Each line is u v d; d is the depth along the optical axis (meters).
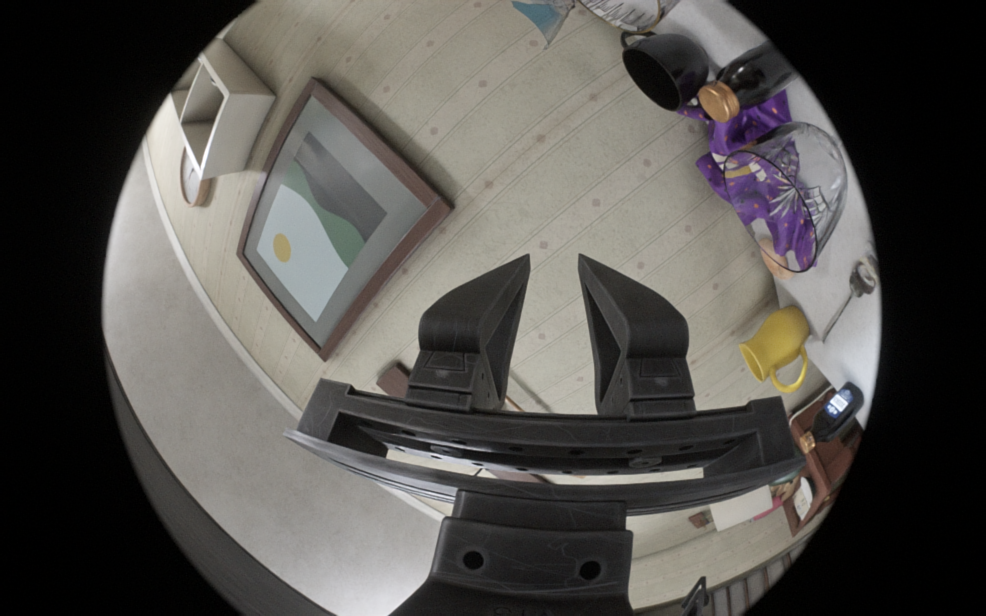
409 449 0.087
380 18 0.272
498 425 0.064
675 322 0.065
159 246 0.535
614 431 0.058
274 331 0.663
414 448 0.086
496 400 0.102
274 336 0.673
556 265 0.448
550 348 0.521
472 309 0.083
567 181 0.384
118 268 0.311
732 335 0.434
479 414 0.070
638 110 0.307
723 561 0.687
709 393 0.506
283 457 0.700
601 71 0.289
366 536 0.735
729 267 0.380
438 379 0.074
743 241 0.352
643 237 0.398
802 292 0.258
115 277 0.294
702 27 0.116
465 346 0.078
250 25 0.224
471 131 0.371
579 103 0.323
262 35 0.256
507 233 0.438
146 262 0.461
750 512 0.417
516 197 0.409
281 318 0.630
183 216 0.548
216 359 0.661
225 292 0.650
